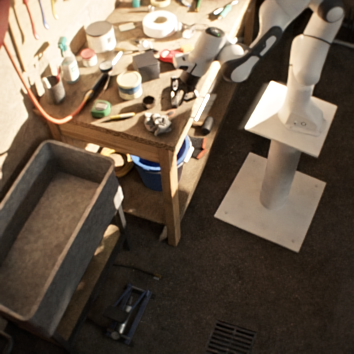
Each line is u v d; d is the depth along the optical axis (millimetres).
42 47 1675
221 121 2579
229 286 2200
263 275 2225
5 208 1673
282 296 2150
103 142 1823
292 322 2064
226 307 2134
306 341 1999
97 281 2041
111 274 2263
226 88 2718
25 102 1711
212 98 2670
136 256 2320
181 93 1770
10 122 1653
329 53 3255
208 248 2332
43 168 1881
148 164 2380
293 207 2441
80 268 1716
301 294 2149
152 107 1720
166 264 2287
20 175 1737
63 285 1598
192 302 2158
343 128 2790
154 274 2242
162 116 1696
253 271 2241
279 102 1976
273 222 2391
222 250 2321
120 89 1729
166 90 1783
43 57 1732
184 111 1710
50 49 1761
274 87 2035
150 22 1989
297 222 2384
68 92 1806
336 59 3211
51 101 1750
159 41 1982
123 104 1747
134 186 2313
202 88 1785
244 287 2192
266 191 2336
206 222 2425
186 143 2145
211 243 2349
